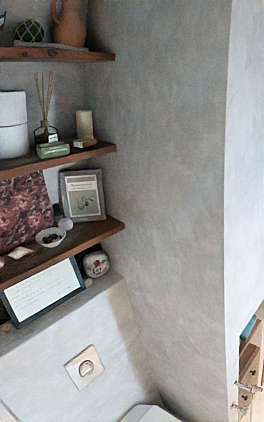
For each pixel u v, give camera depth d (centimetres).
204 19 62.9
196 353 87.8
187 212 74.3
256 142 82.8
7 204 61.1
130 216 86.9
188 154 70.7
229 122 66.0
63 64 78.8
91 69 85.2
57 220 78.5
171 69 69.2
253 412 125.5
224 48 61.7
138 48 73.6
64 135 83.0
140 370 103.6
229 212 71.6
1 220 58.4
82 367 70.4
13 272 51.5
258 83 78.7
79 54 66.4
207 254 73.9
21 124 59.9
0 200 59.2
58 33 66.3
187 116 69.0
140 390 102.1
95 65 83.9
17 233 62.5
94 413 72.5
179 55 67.5
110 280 94.1
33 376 52.8
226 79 62.7
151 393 110.1
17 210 63.9
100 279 93.2
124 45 76.1
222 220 69.4
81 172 84.8
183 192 73.7
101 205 88.5
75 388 67.1
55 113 78.7
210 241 72.5
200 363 88.5
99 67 82.9
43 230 70.5
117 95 80.3
